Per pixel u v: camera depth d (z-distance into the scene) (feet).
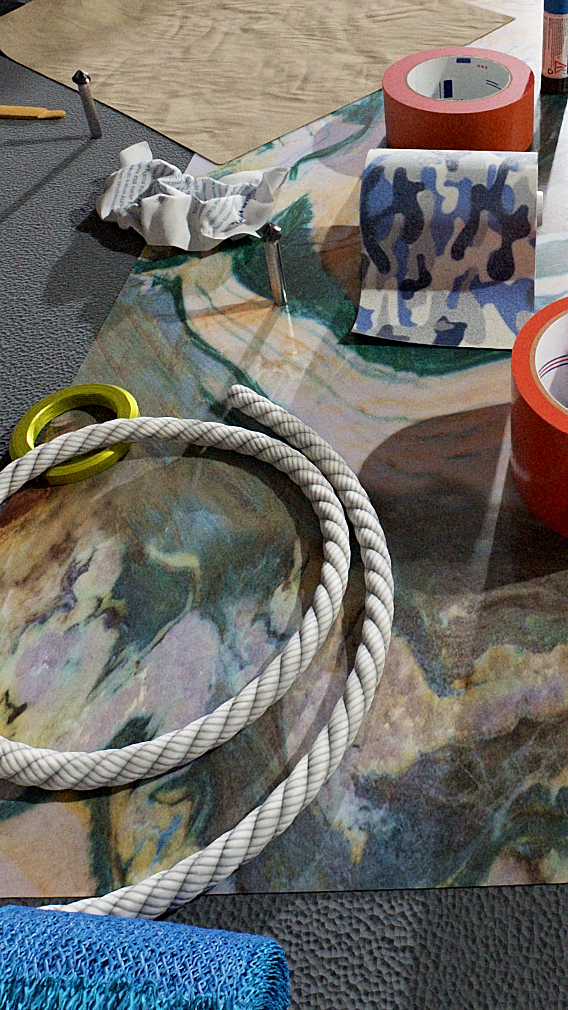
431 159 1.706
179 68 2.549
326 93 2.423
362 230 1.658
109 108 2.344
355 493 1.280
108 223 1.901
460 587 1.197
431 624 1.152
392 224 1.653
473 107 2.035
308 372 1.534
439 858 0.930
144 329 1.618
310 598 1.180
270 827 0.923
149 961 0.701
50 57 2.601
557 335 1.356
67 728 1.032
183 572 1.208
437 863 0.926
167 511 1.290
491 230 1.655
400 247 1.674
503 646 1.129
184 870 0.885
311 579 1.203
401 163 1.695
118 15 2.855
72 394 1.439
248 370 1.535
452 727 1.043
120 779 0.965
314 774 0.966
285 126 2.263
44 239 1.849
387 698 1.071
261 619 1.153
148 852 0.928
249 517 1.284
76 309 1.665
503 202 1.655
